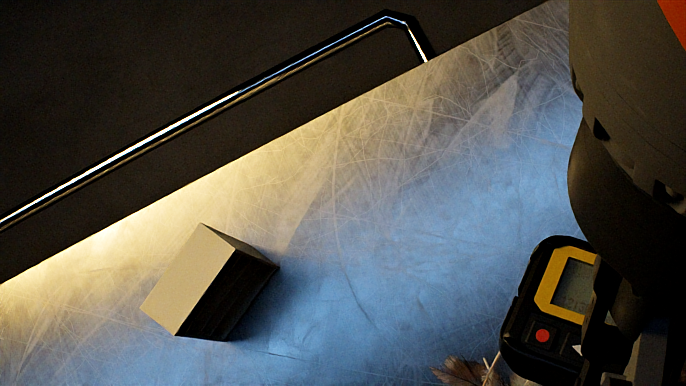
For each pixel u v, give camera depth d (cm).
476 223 65.6
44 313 70.5
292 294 67.2
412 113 67.8
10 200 172.6
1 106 176.3
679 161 21.8
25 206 74.2
